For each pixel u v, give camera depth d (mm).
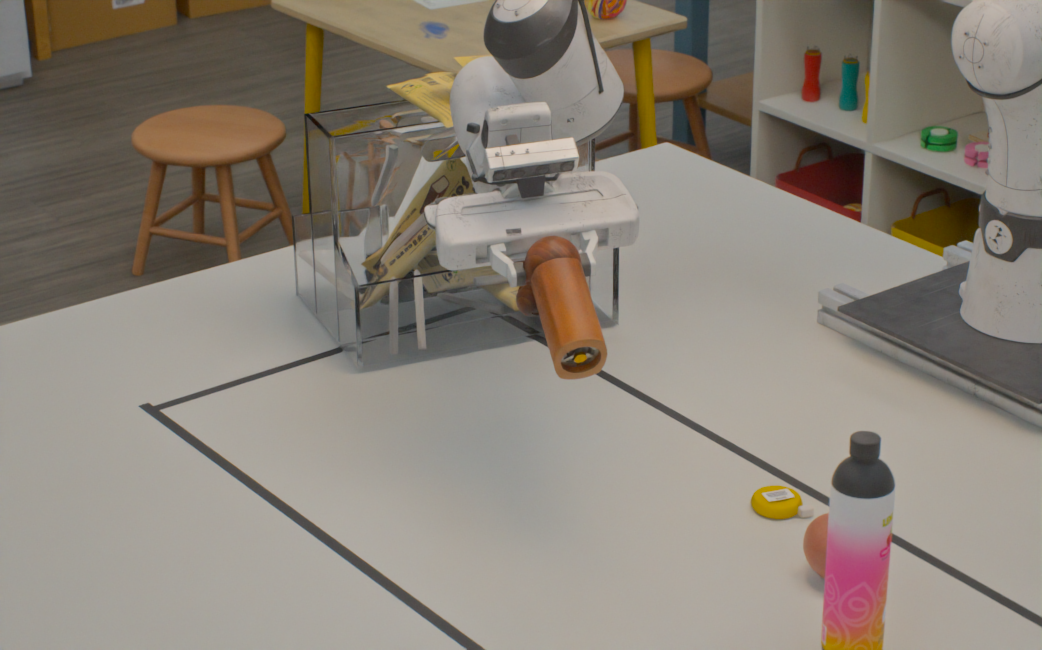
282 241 4699
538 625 1909
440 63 4130
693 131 4861
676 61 4857
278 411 2295
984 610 1923
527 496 2121
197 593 1964
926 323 2369
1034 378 2242
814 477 2150
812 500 2108
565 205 2119
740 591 1957
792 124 4375
